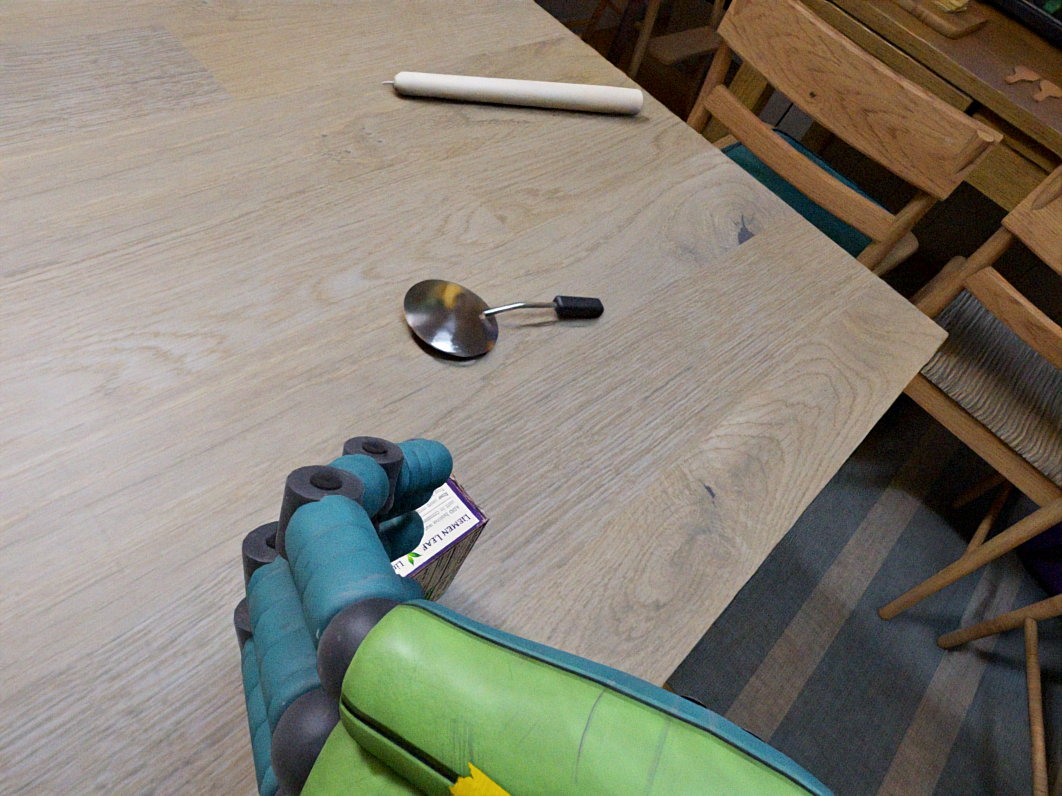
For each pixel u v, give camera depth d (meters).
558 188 0.521
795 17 0.914
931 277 2.220
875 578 1.415
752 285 0.523
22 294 0.335
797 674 1.232
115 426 0.311
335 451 0.336
